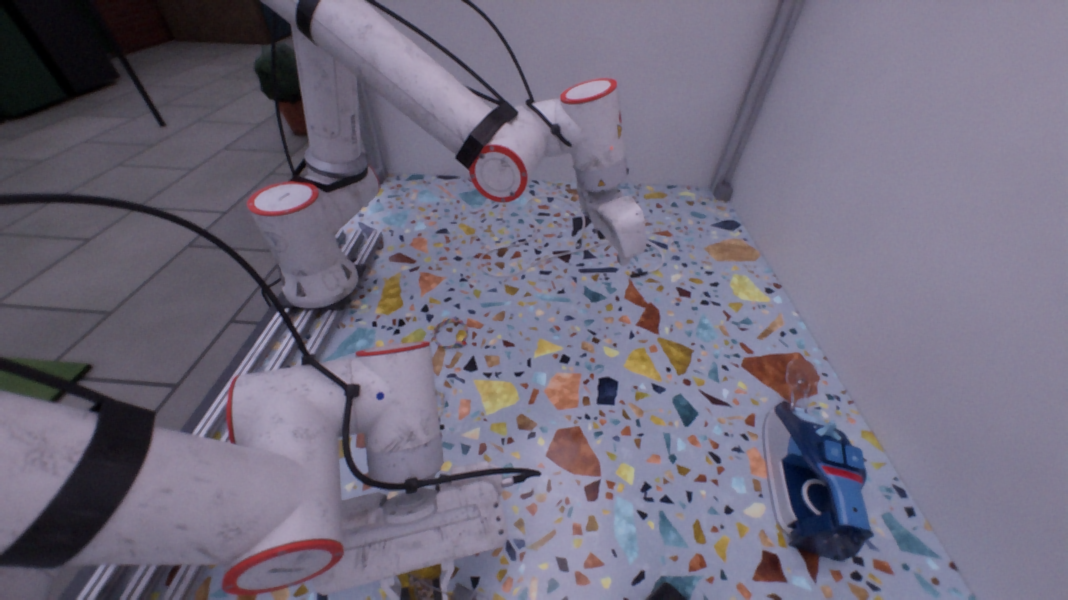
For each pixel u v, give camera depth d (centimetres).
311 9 44.5
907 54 63.2
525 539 53.7
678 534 54.5
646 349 77.8
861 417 68.0
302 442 33.8
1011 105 48.8
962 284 53.3
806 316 83.4
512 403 68.6
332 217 76.4
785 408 64.8
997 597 47.6
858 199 71.4
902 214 62.6
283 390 36.8
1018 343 46.8
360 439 63.4
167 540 23.6
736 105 108.7
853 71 74.1
